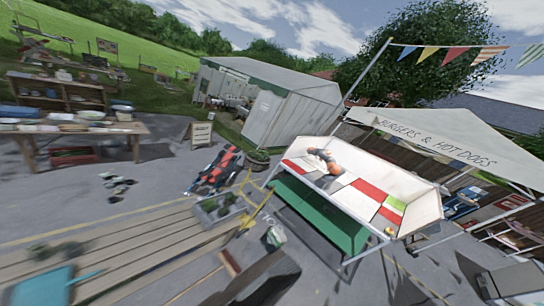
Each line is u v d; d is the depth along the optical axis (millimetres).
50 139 2462
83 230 1564
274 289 1619
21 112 1711
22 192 1690
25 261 905
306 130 5356
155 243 1192
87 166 2239
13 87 2506
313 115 4901
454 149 2244
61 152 2203
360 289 1922
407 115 2879
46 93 2762
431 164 4734
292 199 2726
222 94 7076
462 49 1640
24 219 1494
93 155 2271
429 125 2652
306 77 4631
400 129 2586
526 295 2075
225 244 1817
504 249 3993
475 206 4304
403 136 2571
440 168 4628
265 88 3912
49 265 921
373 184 2910
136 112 4240
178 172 2716
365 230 2613
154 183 2348
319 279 1872
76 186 1934
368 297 1868
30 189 1741
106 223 1682
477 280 2701
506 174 1993
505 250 3894
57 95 2983
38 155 2129
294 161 2723
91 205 1795
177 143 3524
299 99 3924
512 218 3767
